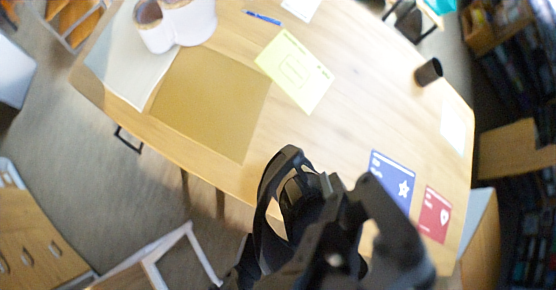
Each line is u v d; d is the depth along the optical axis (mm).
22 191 796
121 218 1154
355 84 614
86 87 460
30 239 593
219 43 559
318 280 72
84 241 1038
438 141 649
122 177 1212
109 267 1052
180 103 509
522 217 1930
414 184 588
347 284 61
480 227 775
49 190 1022
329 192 122
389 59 667
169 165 1298
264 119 541
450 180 631
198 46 546
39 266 527
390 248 57
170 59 523
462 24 2450
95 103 459
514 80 1924
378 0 1981
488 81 2352
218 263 1233
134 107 483
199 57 541
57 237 863
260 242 138
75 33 1243
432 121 659
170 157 479
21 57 889
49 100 1147
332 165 550
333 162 552
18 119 1006
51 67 1194
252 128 530
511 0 1364
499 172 1491
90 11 1128
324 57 611
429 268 50
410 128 628
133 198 1203
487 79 2353
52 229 872
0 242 320
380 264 63
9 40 697
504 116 2353
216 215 1296
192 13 416
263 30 592
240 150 515
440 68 615
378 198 81
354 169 560
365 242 525
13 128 969
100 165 1187
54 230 885
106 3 1351
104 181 1173
